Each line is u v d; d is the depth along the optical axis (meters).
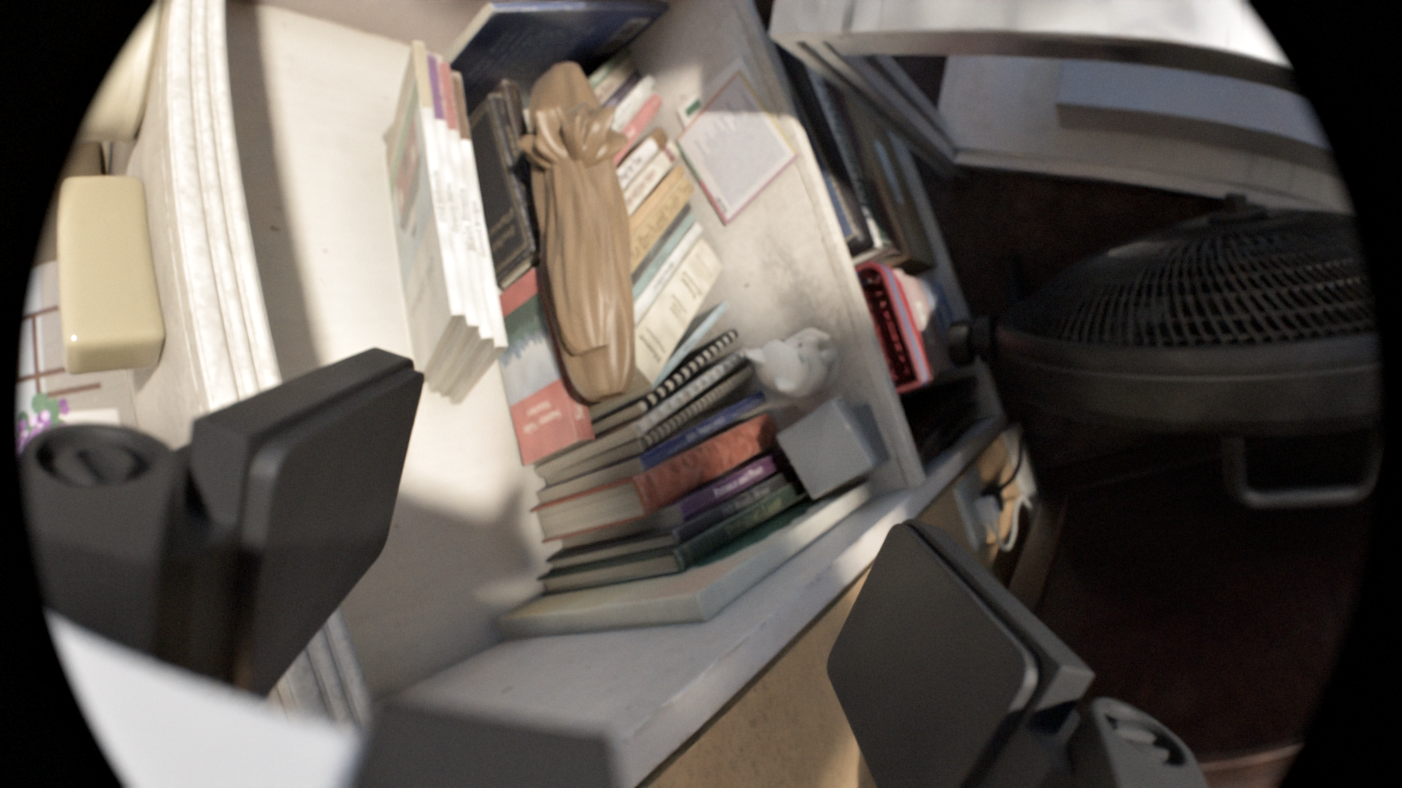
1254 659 0.304
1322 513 0.432
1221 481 0.623
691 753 0.235
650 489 0.435
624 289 0.434
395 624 0.396
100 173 0.223
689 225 0.611
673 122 0.627
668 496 0.450
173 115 0.147
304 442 0.050
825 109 0.686
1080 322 0.487
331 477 0.059
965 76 0.768
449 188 0.374
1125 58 0.349
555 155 0.435
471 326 0.360
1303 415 0.338
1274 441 0.676
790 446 0.518
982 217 0.918
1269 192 0.596
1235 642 0.330
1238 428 0.371
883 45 0.429
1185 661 0.337
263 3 0.427
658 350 0.488
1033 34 0.348
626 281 0.437
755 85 0.563
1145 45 0.318
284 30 0.440
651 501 0.433
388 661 0.385
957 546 0.087
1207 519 0.538
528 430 0.499
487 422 0.501
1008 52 0.391
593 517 0.467
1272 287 0.372
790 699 0.295
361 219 0.459
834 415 0.490
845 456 0.489
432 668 0.407
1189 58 0.317
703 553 0.418
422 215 0.393
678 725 0.234
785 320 0.585
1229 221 0.476
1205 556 0.464
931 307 0.835
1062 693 0.059
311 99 0.448
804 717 0.300
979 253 0.929
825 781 0.298
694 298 0.555
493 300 0.377
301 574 0.058
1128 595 0.456
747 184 0.583
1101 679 0.358
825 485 0.504
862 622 0.094
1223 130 0.556
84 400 0.212
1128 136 0.670
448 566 0.439
